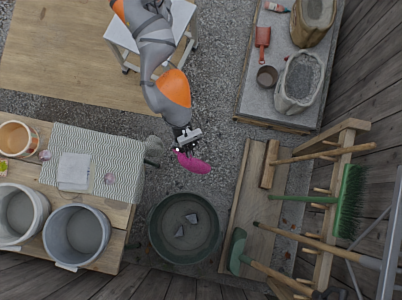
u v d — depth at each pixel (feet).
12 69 9.416
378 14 6.871
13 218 6.429
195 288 7.706
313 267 7.357
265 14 8.739
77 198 6.484
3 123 6.188
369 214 5.449
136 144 6.575
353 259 4.577
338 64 8.745
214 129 9.255
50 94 9.347
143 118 9.307
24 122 6.626
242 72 9.197
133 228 9.027
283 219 9.026
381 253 4.863
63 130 6.602
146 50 4.802
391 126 5.378
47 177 6.520
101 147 6.573
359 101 6.852
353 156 6.564
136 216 9.059
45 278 6.088
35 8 9.586
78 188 6.429
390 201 4.930
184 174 9.161
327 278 5.481
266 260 8.870
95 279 6.686
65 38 9.501
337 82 8.508
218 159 9.181
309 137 9.251
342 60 8.496
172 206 9.055
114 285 6.594
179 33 7.373
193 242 8.964
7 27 9.551
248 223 8.962
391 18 6.238
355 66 7.513
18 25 9.538
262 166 8.969
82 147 6.573
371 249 5.156
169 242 8.963
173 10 7.423
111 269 6.356
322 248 5.387
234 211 8.892
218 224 8.154
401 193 4.031
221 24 9.568
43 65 9.426
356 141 6.583
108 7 9.587
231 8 9.592
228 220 9.042
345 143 5.692
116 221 6.441
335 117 8.071
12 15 9.579
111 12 9.573
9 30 9.524
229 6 9.610
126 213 6.456
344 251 4.821
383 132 5.593
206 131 9.249
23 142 6.524
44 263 7.010
